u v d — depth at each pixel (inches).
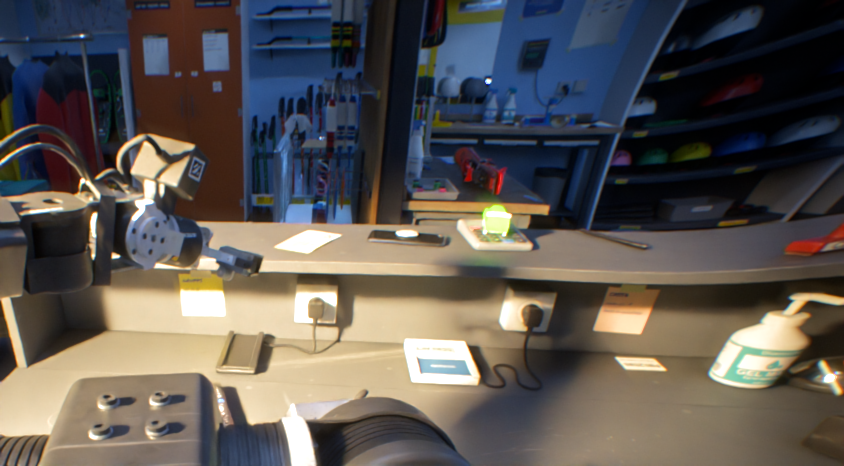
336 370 44.04
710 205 187.05
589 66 182.58
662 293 42.68
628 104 172.58
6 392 42.06
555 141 173.86
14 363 120.05
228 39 177.64
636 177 182.86
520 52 182.70
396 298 46.01
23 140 111.17
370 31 111.86
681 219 189.86
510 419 37.71
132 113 195.00
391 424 13.32
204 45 179.44
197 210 207.44
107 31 196.32
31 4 195.94
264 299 47.70
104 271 21.58
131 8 176.87
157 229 21.99
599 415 37.87
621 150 185.93
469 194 91.91
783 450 34.44
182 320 49.86
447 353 44.00
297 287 45.01
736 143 180.35
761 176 193.91
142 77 186.99
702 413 37.82
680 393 40.07
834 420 33.65
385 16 78.27
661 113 186.72
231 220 207.50
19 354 44.76
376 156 84.02
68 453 11.33
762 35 178.73
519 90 187.99
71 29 197.79
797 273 33.99
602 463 33.44
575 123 184.23
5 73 113.20
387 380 42.53
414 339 46.26
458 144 179.48
